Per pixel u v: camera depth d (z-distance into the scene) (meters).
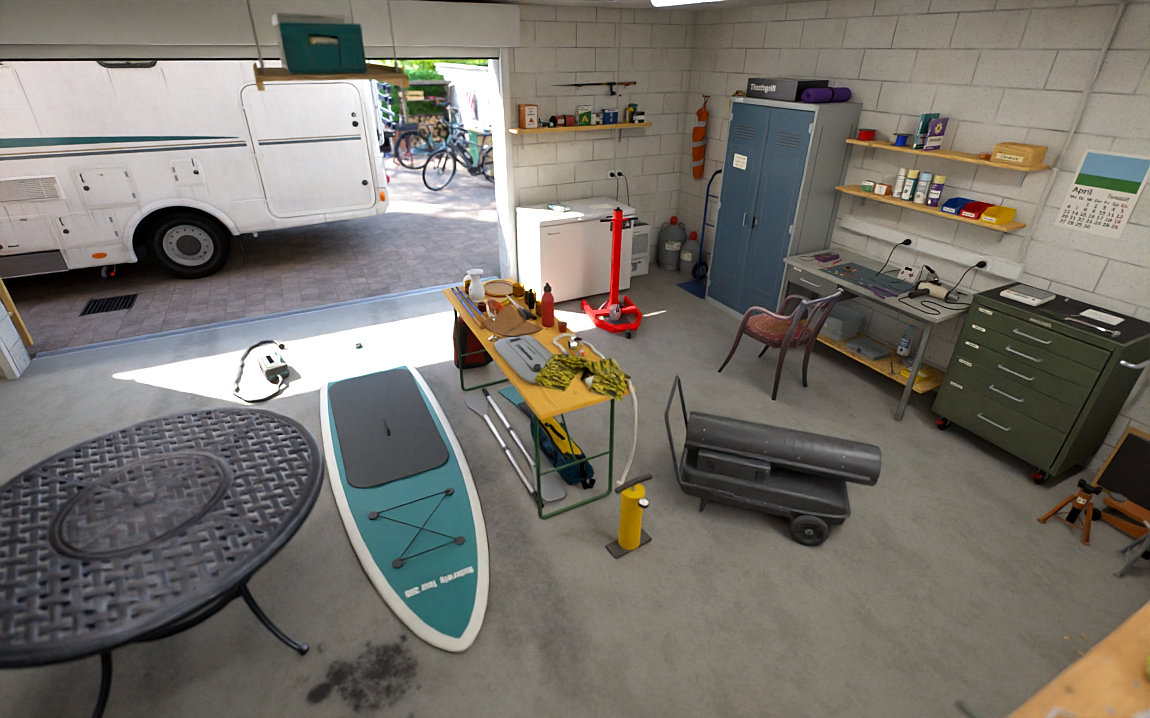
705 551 2.726
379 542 2.738
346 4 3.853
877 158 4.031
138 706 2.075
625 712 2.064
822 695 2.121
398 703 2.089
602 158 5.566
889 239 4.029
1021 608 2.455
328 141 5.779
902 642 2.312
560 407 2.492
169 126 5.149
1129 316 2.928
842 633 2.347
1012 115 3.244
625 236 5.335
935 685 2.156
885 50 3.822
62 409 3.766
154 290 5.609
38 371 4.204
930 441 3.500
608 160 5.606
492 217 8.075
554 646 2.290
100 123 4.926
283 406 3.809
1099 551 2.737
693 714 2.059
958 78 3.456
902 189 3.819
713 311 5.218
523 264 5.412
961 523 2.895
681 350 4.541
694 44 5.468
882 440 3.507
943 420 3.557
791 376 4.187
